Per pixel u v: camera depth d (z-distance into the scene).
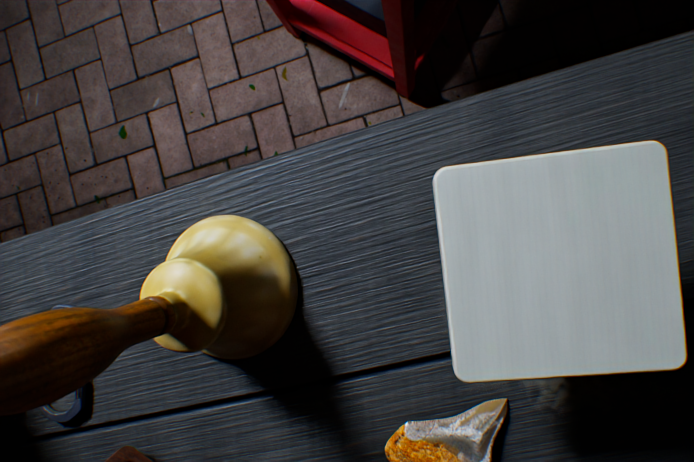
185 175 1.291
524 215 0.165
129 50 1.307
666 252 0.157
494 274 0.168
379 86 1.187
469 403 0.231
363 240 0.237
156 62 1.293
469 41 1.148
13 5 1.370
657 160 0.157
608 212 0.160
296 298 0.242
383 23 0.945
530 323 0.166
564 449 0.224
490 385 0.229
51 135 1.363
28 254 0.273
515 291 0.167
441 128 0.228
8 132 1.391
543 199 0.164
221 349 0.236
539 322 0.166
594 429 0.221
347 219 0.238
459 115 0.226
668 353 0.158
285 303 0.237
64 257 0.268
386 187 0.234
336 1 0.978
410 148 0.231
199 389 0.256
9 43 1.377
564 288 0.164
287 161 0.242
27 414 0.278
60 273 0.269
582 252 0.162
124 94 1.314
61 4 1.344
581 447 0.222
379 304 0.237
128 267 0.261
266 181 0.245
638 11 1.073
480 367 0.170
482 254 0.168
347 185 0.237
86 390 0.270
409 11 0.684
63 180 1.362
